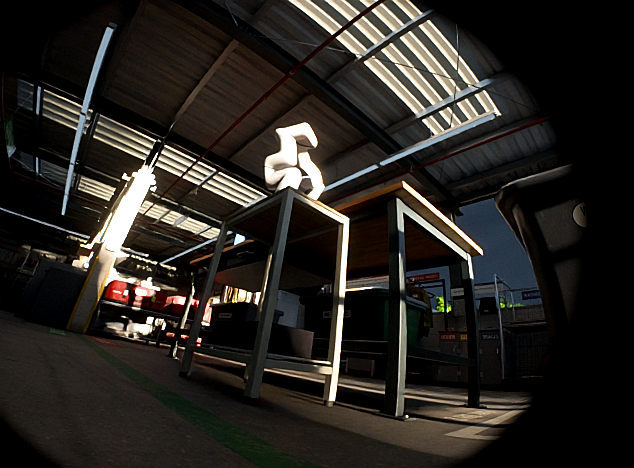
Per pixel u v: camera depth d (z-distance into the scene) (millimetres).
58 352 950
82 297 2979
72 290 2998
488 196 4835
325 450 377
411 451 394
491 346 2914
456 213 5092
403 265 913
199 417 472
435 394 1726
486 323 3495
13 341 920
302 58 3219
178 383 832
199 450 312
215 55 3370
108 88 4030
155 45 3275
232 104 4083
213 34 3092
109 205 5102
